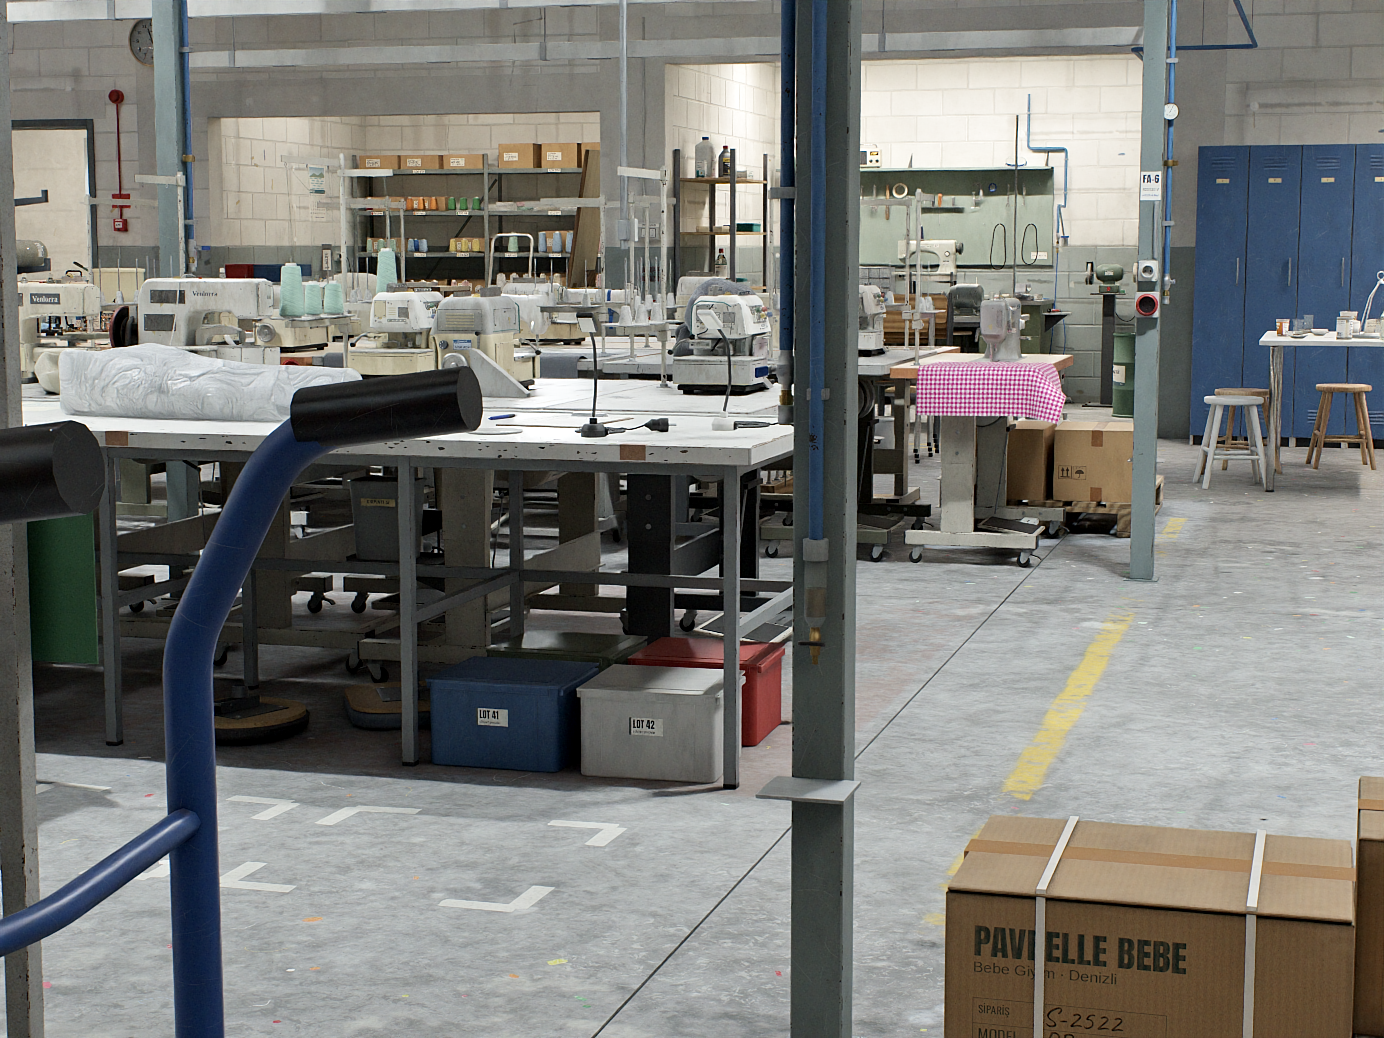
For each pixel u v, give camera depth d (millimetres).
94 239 15970
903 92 17235
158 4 7418
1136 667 6432
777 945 3880
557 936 3931
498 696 5155
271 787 5010
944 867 4366
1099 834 2401
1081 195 16950
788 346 3252
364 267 18815
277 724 5439
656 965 3773
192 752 1131
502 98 14998
